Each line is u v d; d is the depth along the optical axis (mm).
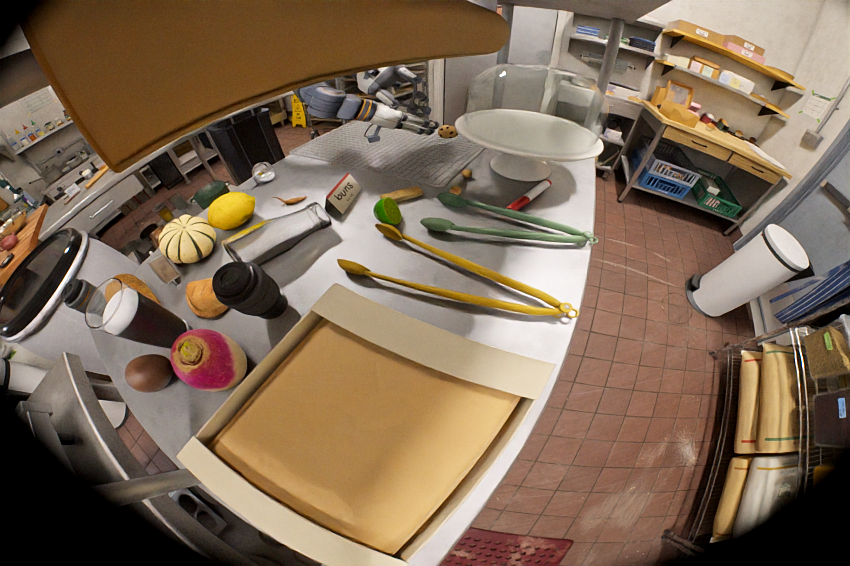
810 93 574
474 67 2058
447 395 185
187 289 253
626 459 470
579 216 431
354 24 76
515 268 344
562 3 278
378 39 97
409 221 411
